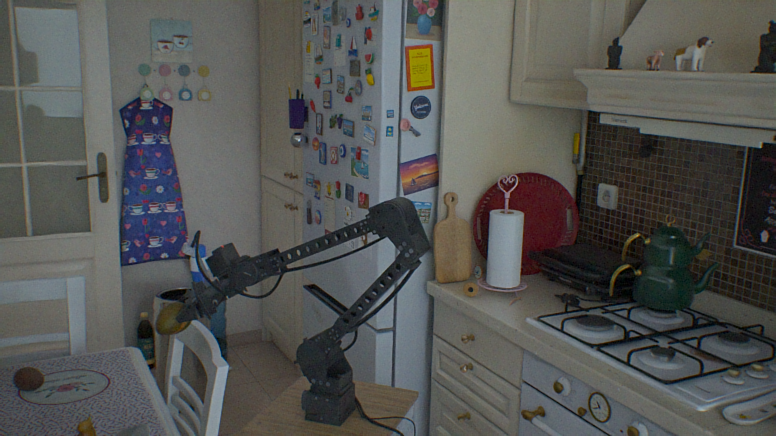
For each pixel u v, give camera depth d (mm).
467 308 2188
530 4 2274
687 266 2228
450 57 2273
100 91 3453
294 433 1655
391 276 1638
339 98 2570
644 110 1735
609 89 1819
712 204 2133
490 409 2170
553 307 2163
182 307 1765
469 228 2393
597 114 2516
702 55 1583
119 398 1855
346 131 2523
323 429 1675
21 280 2234
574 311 2094
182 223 3782
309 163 2874
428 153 2397
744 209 2035
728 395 1589
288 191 3657
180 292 3503
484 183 2423
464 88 2317
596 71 1815
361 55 2388
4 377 1962
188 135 3831
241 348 4137
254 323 4206
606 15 1986
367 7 2323
